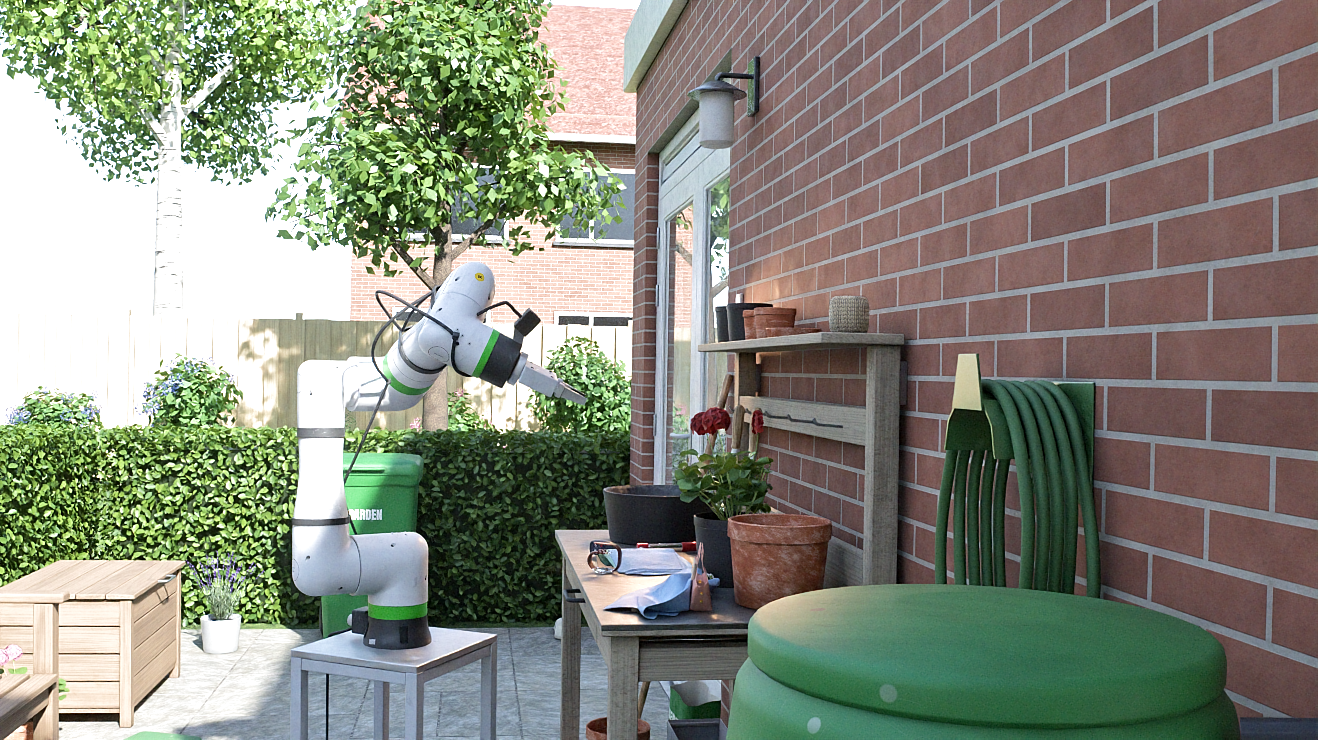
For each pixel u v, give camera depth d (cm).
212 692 469.0
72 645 416.5
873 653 92.6
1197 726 89.4
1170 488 135.2
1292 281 114.9
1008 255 178.7
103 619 418.1
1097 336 152.3
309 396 262.0
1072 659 90.2
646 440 567.8
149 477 587.3
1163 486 136.6
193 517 588.7
